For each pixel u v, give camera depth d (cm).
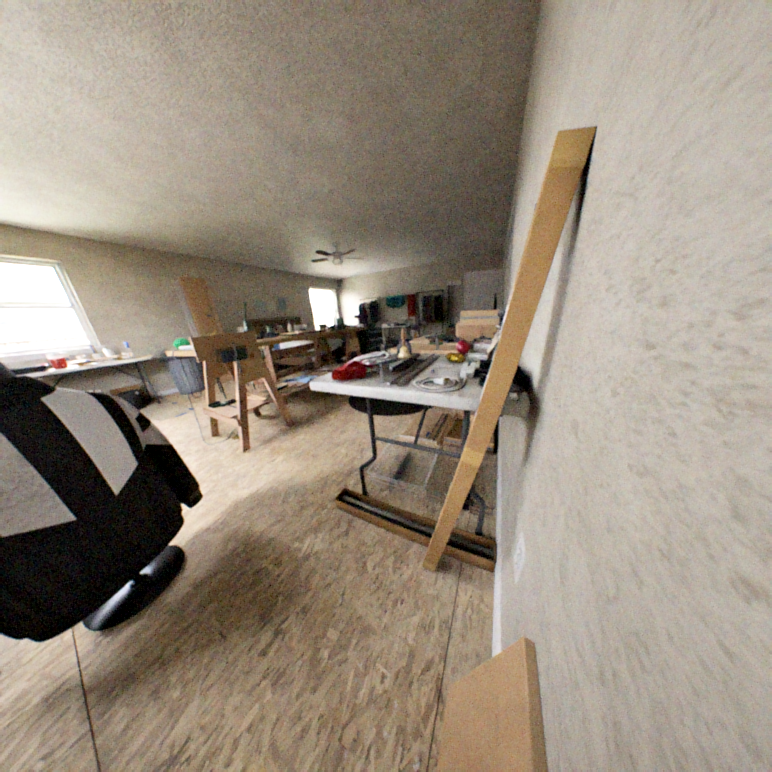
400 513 99.5
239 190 199.1
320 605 68.4
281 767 40.1
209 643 59.2
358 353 296.5
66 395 57.2
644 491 14.4
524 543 45.3
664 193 14.5
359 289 681.0
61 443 53.2
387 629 61.6
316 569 79.8
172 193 190.0
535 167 77.6
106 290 268.6
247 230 286.0
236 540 92.2
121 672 53.2
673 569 11.3
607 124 23.3
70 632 61.2
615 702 13.7
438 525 66.4
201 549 88.2
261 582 75.6
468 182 214.8
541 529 35.9
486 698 33.0
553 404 38.6
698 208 11.8
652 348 15.0
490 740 28.1
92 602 57.5
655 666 11.3
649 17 16.4
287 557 84.6
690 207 12.3
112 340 279.1
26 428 48.3
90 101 105.3
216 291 393.1
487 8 84.4
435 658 54.9
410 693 49.2
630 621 13.7
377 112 132.2
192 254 346.1
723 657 8.3
